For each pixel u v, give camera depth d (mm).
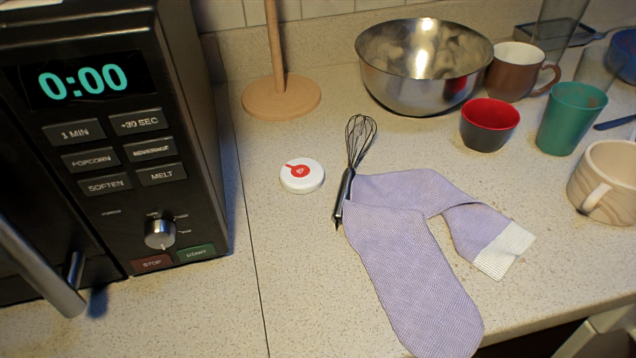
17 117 298
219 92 779
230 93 775
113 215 386
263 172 602
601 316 563
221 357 400
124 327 427
